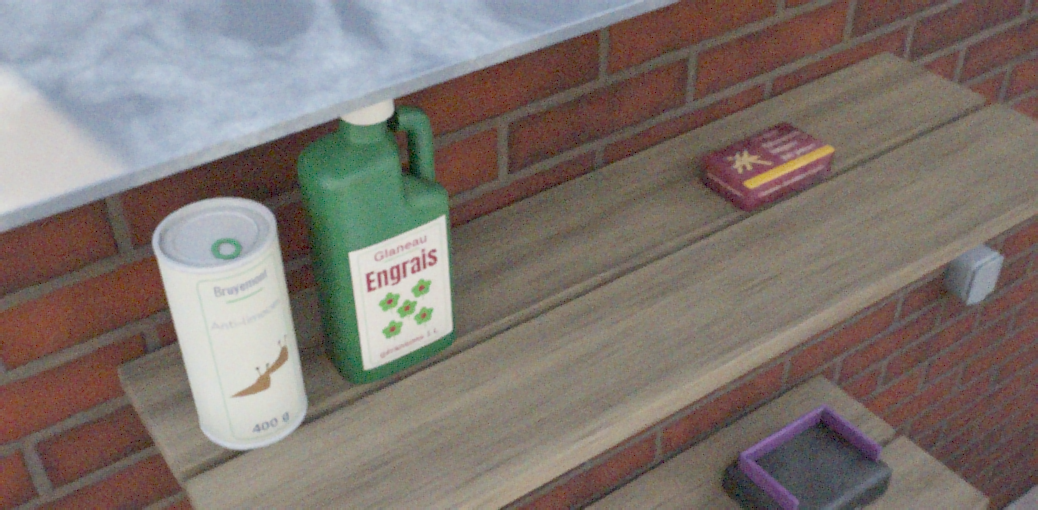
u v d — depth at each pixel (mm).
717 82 1141
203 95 403
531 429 811
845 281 936
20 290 811
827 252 968
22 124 384
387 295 810
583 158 1083
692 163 1088
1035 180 1047
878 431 1475
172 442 811
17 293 811
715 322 899
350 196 747
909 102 1170
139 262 857
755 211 1036
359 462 790
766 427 1487
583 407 827
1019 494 2397
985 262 1625
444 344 874
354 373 842
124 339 884
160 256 715
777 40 1162
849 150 1099
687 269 955
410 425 817
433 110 947
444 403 834
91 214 813
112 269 846
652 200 1040
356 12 444
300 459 794
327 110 408
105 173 373
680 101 1123
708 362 862
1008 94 1498
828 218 1009
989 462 2187
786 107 1169
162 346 909
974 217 1003
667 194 1047
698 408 1446
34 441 884
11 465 883
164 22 427
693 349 874
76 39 416
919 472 1417
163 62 412
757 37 1142
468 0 457
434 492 766
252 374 764
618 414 820
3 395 847
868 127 1132
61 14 424
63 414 887
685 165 1086
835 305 912
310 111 404
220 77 410
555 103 1025
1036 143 1099
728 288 933
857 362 1641
